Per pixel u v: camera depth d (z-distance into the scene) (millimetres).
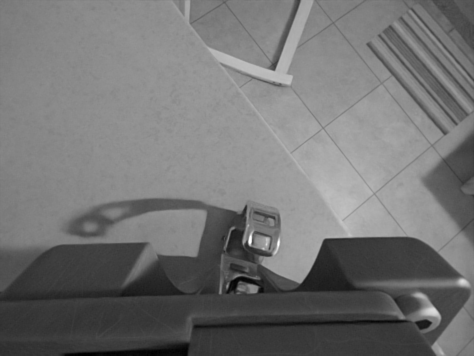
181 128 171
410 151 1085
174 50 176
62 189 160
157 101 171
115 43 173
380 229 1035
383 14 1148
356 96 1091
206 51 178
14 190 157
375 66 1116
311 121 1060
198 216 165
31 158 160
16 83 164
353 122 1077
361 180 1051
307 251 169
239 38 1074
